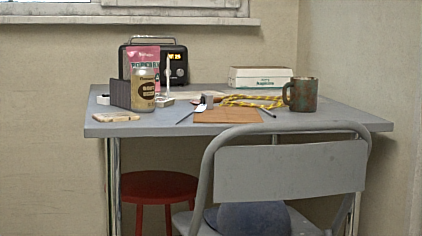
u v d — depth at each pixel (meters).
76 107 2.209
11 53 2.128
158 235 2.368
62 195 2.266
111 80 1.665
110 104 1.687
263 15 2.267
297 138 2.331
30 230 2.270
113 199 1.439
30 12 2.137
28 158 2.214
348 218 1.574
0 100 2.153
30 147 2.207
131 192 1.776
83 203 2.287
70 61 2.172
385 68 1.585
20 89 2.159
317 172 1.230
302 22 2.244
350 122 1.227
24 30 2.120
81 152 2.246
